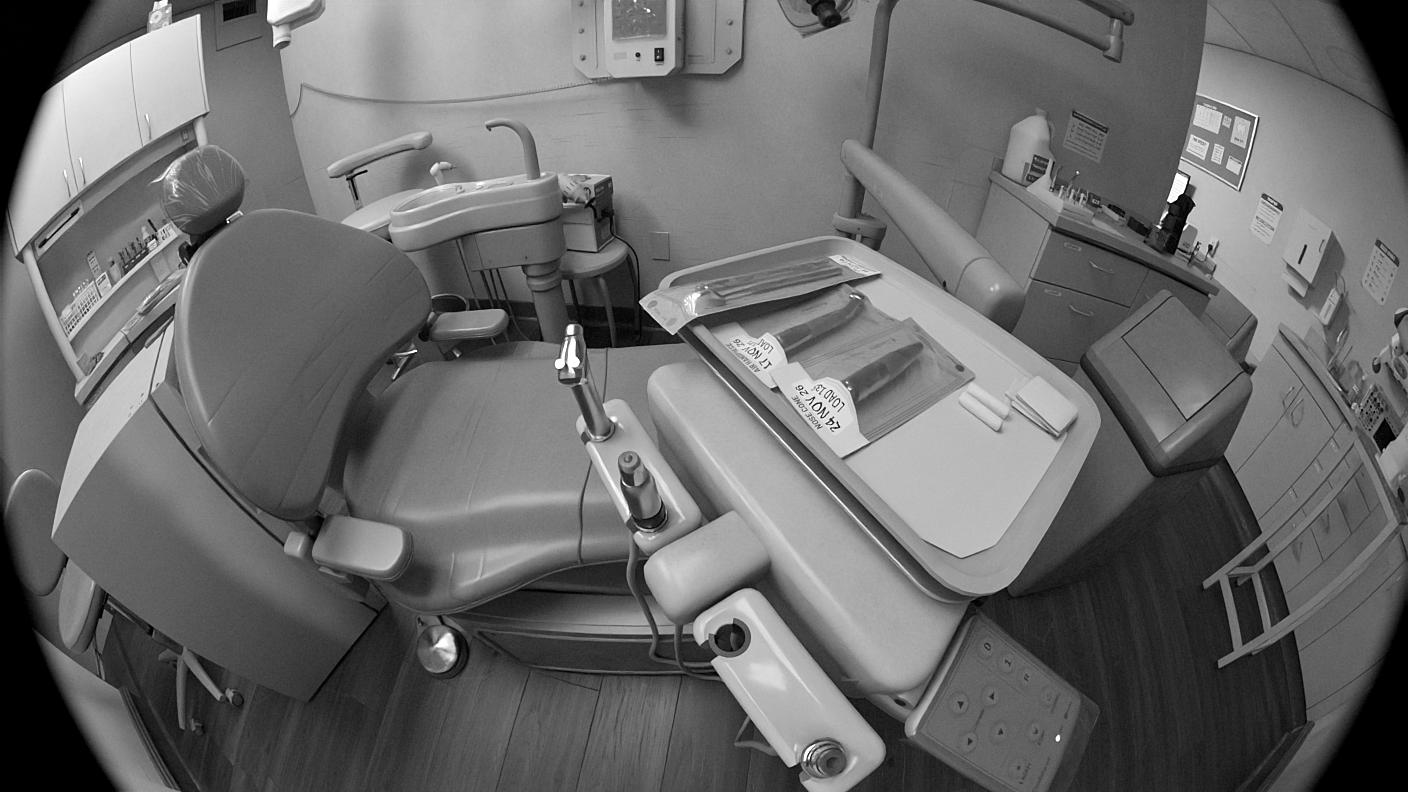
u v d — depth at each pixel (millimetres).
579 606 623
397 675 675
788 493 248
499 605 604
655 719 714
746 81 1088
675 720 715
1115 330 657
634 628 603
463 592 490
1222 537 816
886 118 1092
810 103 1106
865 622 186
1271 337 877
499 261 1076
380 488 567
